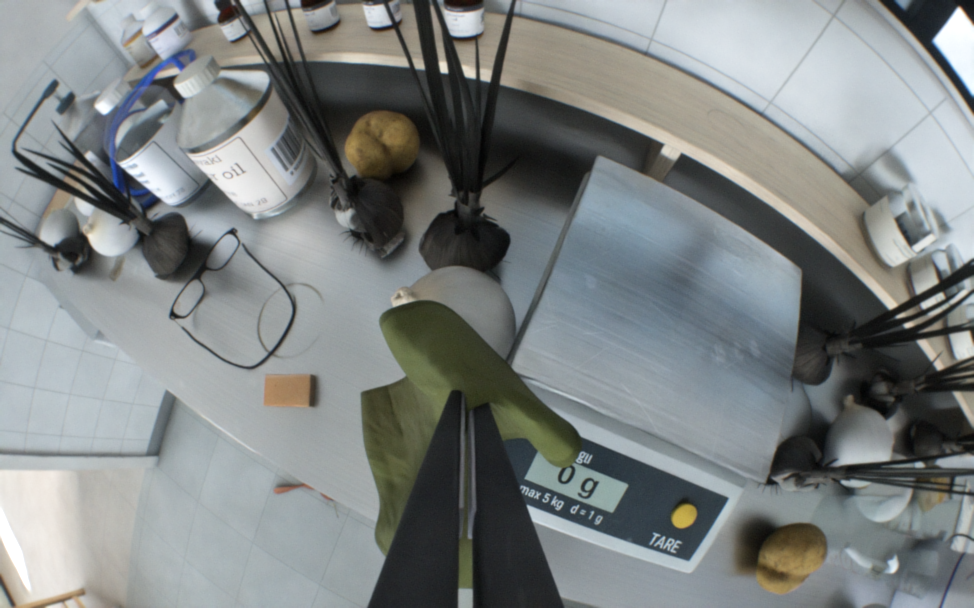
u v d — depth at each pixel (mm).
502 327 244
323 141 200
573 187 342
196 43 307
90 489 1125
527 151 350
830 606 257
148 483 1134
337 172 241
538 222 335
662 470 250
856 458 227
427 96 369
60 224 300
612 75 254
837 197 236
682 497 250
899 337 159
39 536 1061
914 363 303
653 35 244
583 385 232
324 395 313
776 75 202
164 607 1041
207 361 320
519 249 331
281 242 339
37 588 984
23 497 1101
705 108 249
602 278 243
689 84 255
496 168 347
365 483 300
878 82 112
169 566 1076
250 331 324
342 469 302
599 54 260
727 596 273
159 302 334
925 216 140
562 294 242
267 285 331
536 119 359
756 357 233
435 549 71
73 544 1070
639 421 227
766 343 234
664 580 280
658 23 226
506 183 343
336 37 275
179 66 285
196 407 313
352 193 272
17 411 456
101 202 206
